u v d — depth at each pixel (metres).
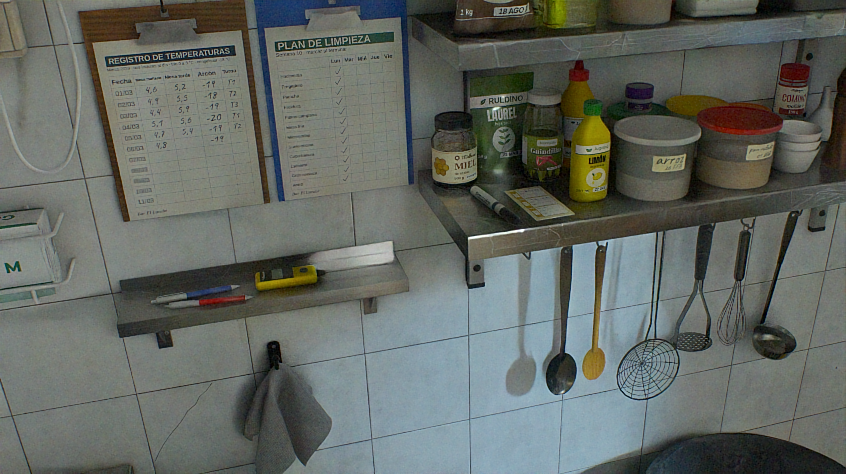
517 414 1.625
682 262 1.577
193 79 1.169
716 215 1.194
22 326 1.262
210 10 1.136
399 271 1.315
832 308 1.749
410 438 1.575
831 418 1.908
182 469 1.459
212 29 1.148
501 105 1.287
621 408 1.699
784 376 1.799
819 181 1.237
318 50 1.201
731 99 1.448
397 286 1.293
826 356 1.810
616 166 1.218
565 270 1.439
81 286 1.261
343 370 1.464
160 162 1.207
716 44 1.106
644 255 1.543
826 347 1.797
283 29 1.174
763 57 1.429
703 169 1.240
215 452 1.463
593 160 1.157
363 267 1.312
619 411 1.701
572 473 1.741
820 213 1.599
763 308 1.691
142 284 1.284
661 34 1.076
